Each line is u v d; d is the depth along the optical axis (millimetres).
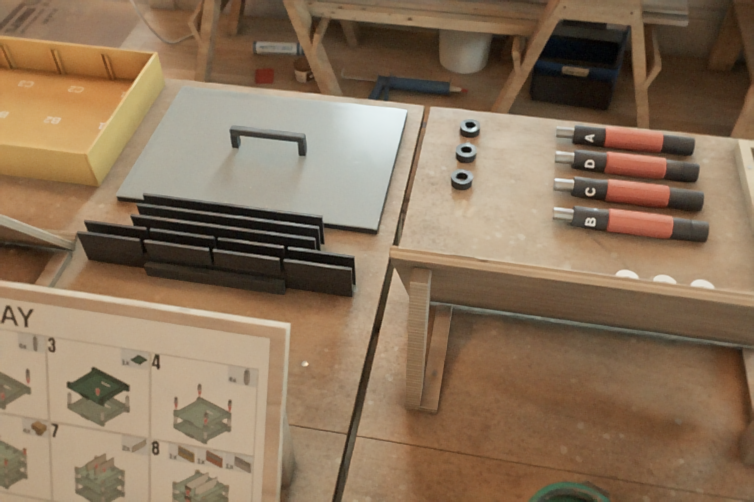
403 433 867
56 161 1132
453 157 1200
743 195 1134
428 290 728
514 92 2515
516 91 2511
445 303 997
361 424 876
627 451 850
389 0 2622
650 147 1186
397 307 993
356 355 942
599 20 2255
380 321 1659
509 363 932
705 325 816
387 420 879
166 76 2843
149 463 687
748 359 919
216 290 1015
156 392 665
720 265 1039
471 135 1228
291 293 1011
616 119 2644
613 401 894
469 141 1226
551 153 1205
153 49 2970
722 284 1016
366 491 820
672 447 853
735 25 2681
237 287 1015
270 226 1026
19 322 668
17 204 1133
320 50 2596
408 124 1258
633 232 1065
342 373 924
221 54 2943
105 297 656
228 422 661
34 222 1107
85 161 1119
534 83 2650
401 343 954
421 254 686
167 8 3170
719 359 934
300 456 849
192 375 654
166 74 2852
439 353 928
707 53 2885
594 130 1196
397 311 989
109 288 1019
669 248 1062
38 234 969
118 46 2987
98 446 691
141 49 2971
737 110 2674
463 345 951
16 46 1334
